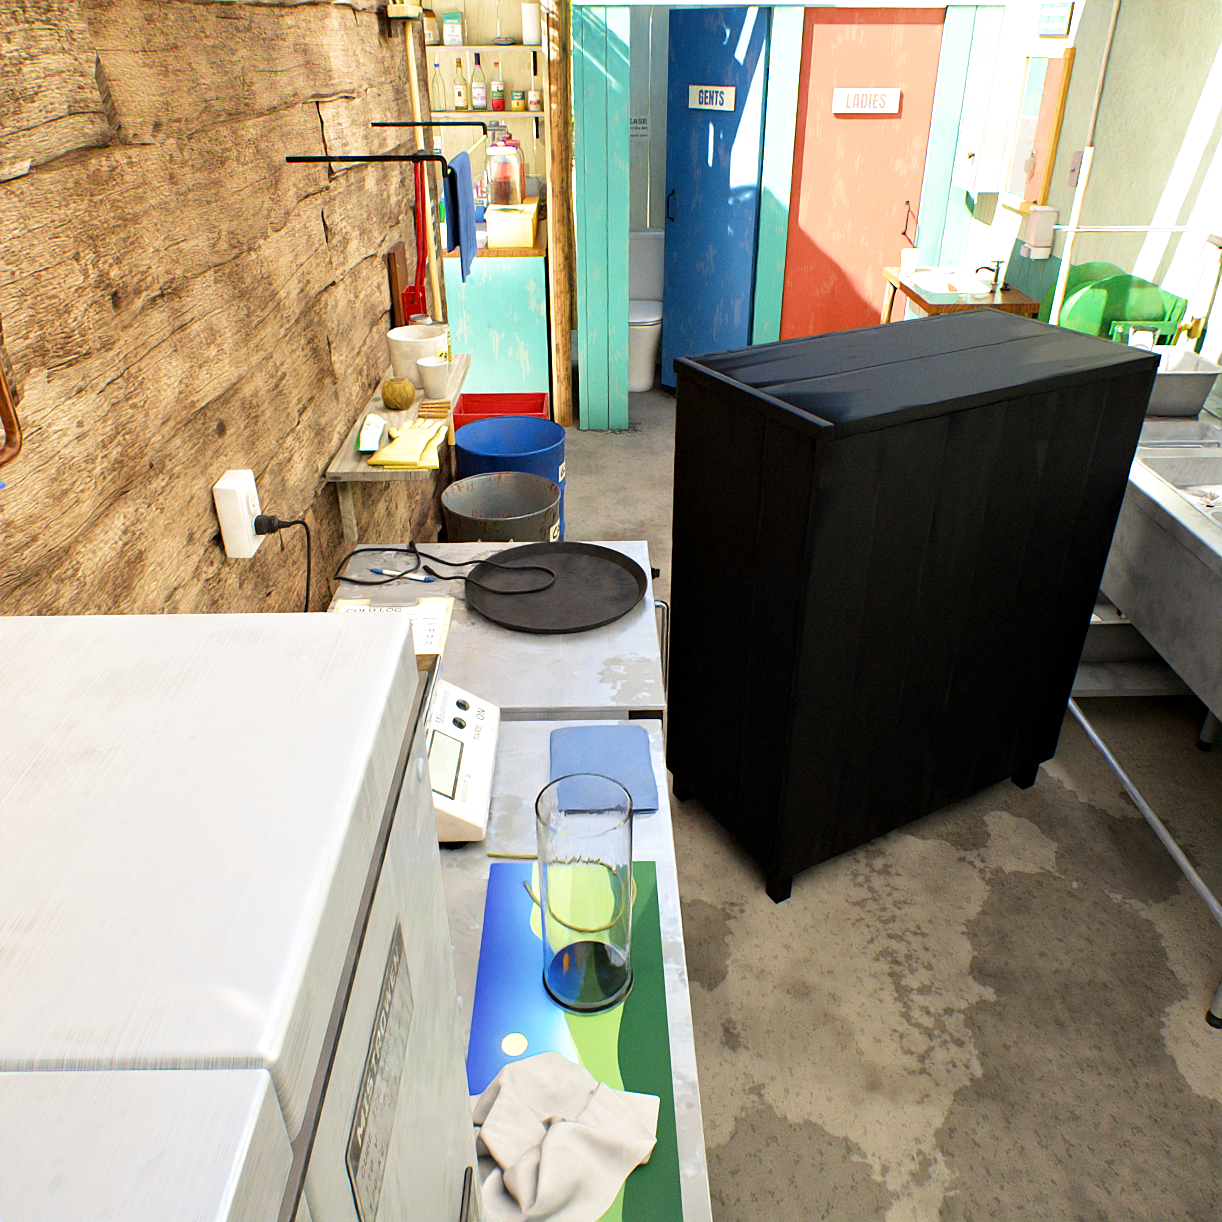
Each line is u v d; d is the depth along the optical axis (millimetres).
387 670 352
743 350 2206
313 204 2130
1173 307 3109
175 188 1433
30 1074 214
